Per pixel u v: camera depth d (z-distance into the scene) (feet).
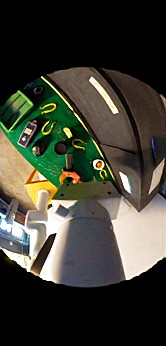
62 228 0.216
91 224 0.210
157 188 1.450
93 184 0.559
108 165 1.778
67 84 0.447
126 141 0.682
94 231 0.186
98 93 0.395
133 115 0.385
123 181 1.539
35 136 1.048
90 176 1.877
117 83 0.213
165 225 1.106
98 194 0.423
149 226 1.458
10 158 2.662
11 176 3.091
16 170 3.103
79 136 1.333
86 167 1.720
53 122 1.042
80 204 0.311
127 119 0.407
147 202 1.604
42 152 1.226
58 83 0.477
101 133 1.018
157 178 1.094
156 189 1.439
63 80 0.381
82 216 0.243
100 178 2.015
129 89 0.246
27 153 1.132
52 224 3.584
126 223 1.982
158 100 0.298
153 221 1.472
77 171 1.695
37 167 1.340
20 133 0.889
